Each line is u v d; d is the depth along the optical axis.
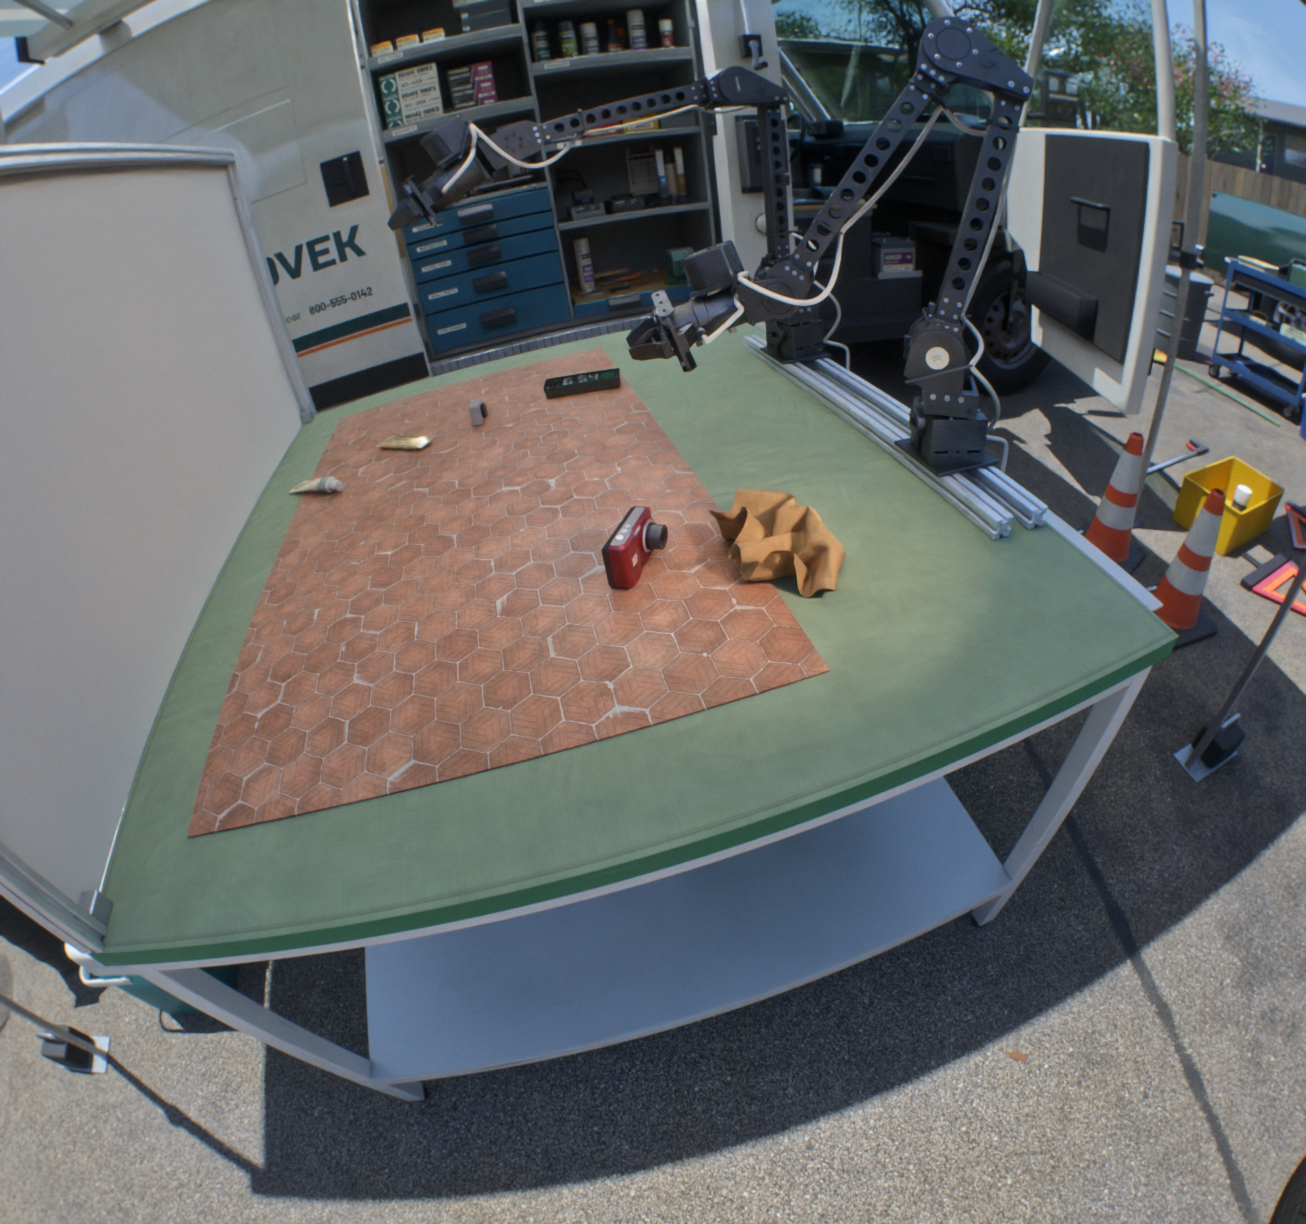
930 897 0.920
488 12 1.577
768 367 1.258
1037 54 1.602
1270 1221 0.389
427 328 2.243
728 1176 0.774
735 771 0.521
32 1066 0.782
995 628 0.608
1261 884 0.925
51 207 0.463
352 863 0.479
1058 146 1.661
